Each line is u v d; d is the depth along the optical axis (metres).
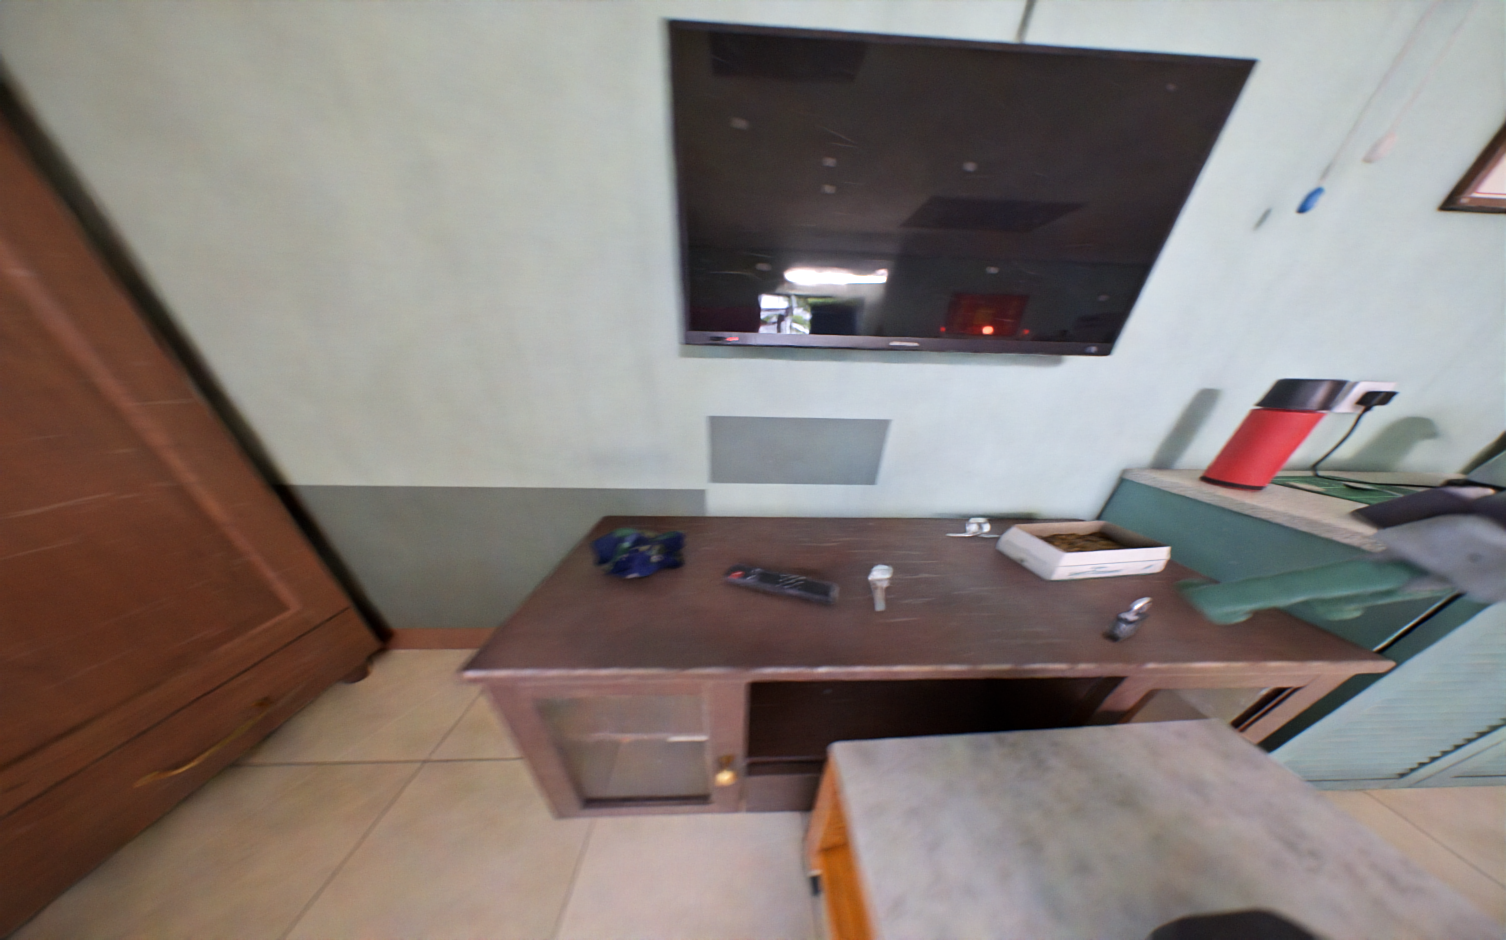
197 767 0.588
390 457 0.699
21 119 0.457
